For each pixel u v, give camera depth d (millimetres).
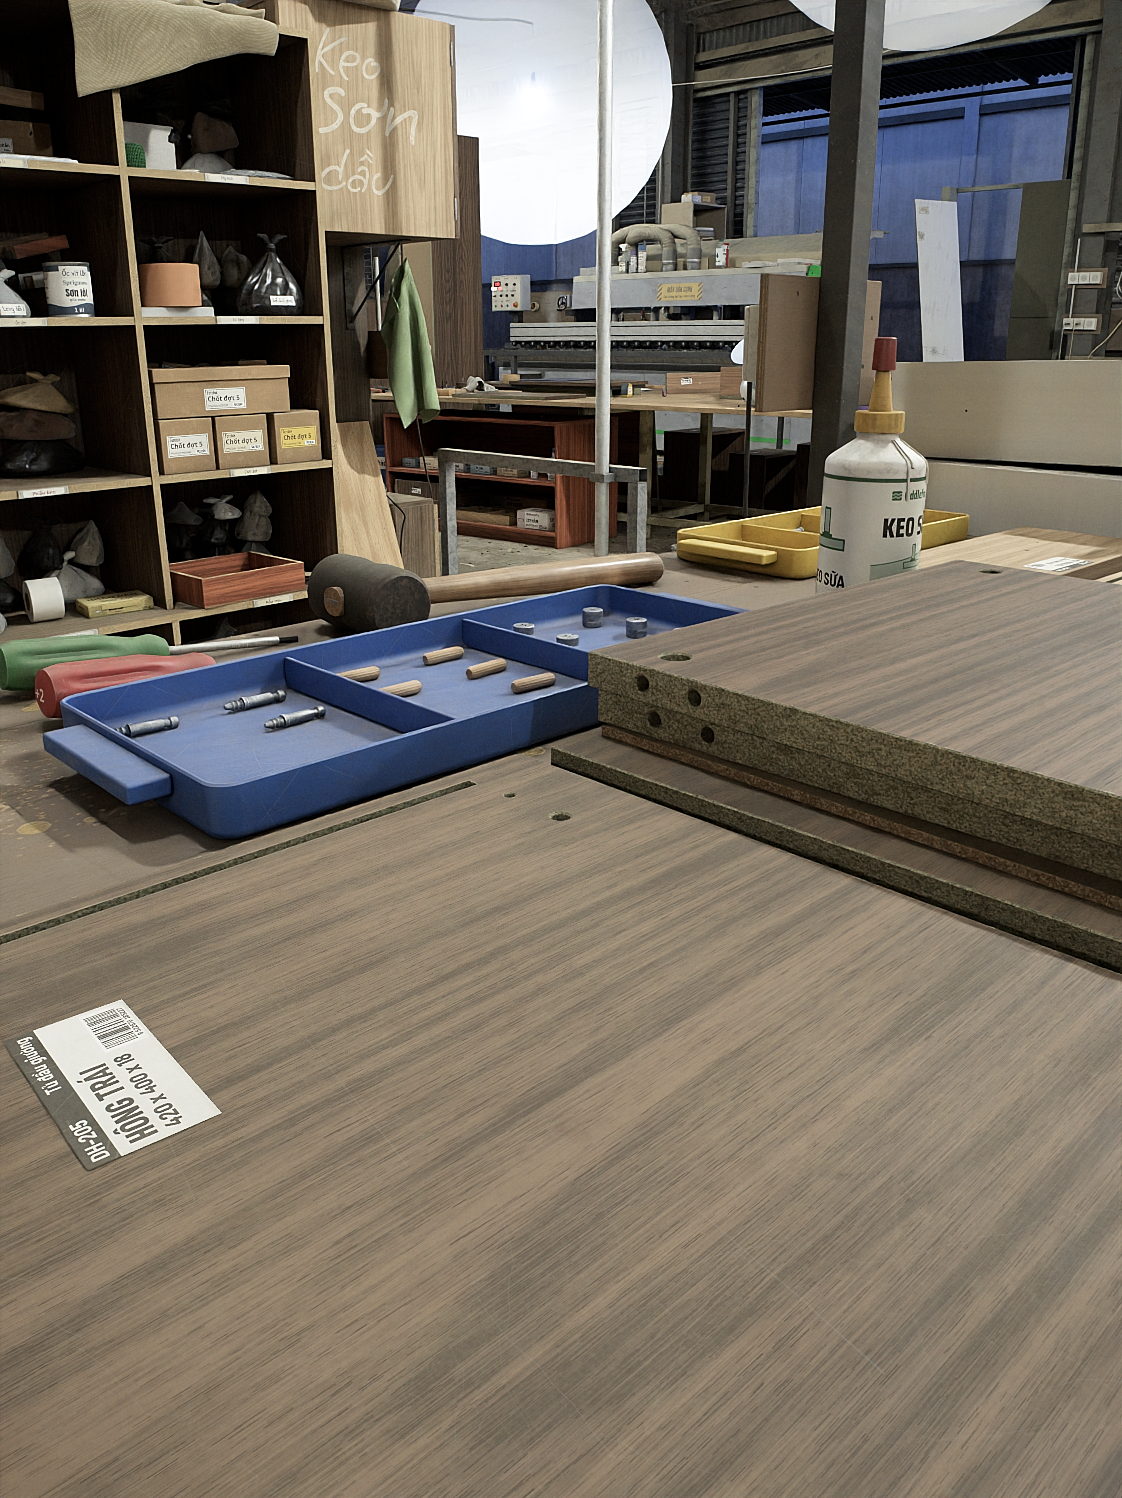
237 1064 310
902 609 646
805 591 970
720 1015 333
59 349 2822
